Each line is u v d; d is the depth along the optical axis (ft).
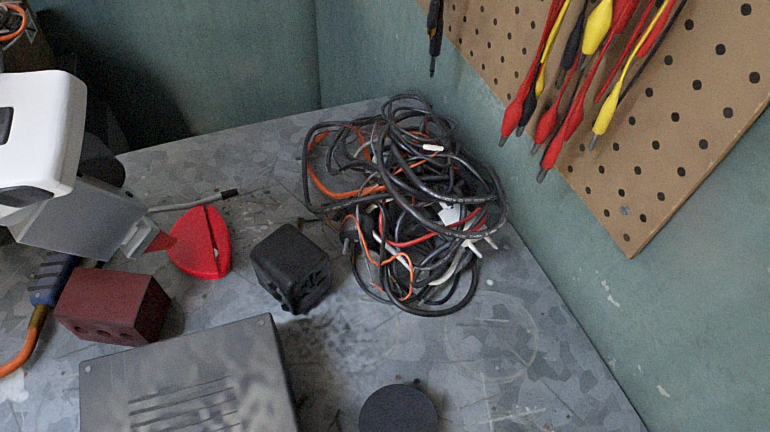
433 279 1.363
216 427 0.975
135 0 2.853
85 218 0.917
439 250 1.356
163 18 3.034
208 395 1.018
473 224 1.296
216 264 1.426
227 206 1.606
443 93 1.891
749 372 0.903
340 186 1.705
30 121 0.653
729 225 0.872
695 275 0.985
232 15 3.235
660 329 1.129
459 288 1.487
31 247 1.435
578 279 1.400
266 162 1.746
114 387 1.004
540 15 1.146
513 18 1.251
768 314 0.833
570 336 1.417
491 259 1.566
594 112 1.076
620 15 0.758
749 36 0.681
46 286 1.282
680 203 0.919
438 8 1.339
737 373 0.933
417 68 2.058
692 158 0.860
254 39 3.462
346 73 3.165
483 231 1.253
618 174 1.061
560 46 1.114
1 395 1.144
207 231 1.486
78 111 0.701
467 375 1.317
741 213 0.840
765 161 0.765
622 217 1.088
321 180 1.715
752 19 0.666
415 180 1.320
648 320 1.163
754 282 0.848
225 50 3.434
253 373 1.058
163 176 1.664
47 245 0.876
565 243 1.412
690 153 0.861
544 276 1.543
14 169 0.634
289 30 3.523
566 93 1.146
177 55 3.298
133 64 3.200
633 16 0.887
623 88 0.972
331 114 1.941
